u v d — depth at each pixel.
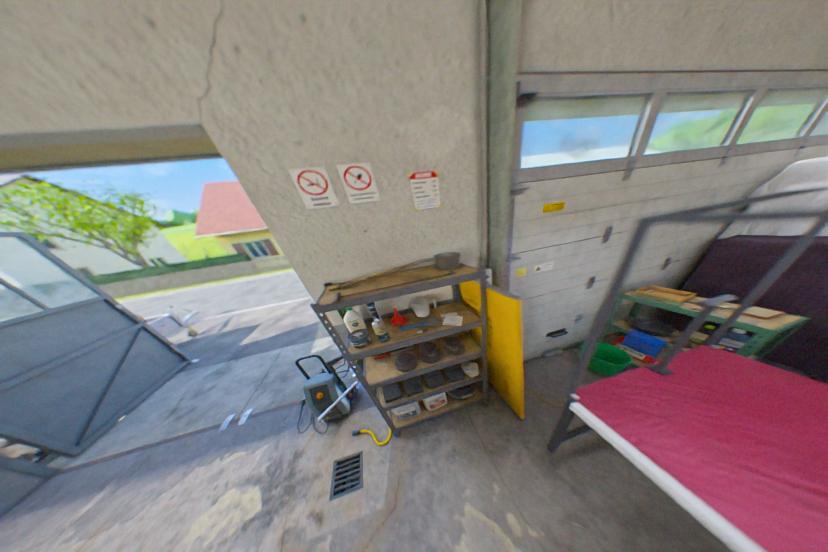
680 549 0.778
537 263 1.250
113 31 0.515
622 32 0.810
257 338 3.113
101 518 1.151
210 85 0.599
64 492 1.319
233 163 0.697
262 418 1.654
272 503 1.103
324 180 0.788
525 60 0.769
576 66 0.827
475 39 0.692
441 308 1.208
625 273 0.491
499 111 0.775
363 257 0.991
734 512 0.477
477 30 0.678
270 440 1.458
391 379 1.036
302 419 1.589
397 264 1.060
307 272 0.953
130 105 0.578
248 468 1.296
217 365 2.533
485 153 0.899
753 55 1.004
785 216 0.284
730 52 0.967
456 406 1.409
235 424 1.636
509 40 0.650
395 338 0.944
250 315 4.217
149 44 0.537
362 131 0.749
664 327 1.468
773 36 0.982
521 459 1.129
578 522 0.879
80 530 1.111
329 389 1.428
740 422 0.647
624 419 0.705
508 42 0.655
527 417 1.348
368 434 1.395
